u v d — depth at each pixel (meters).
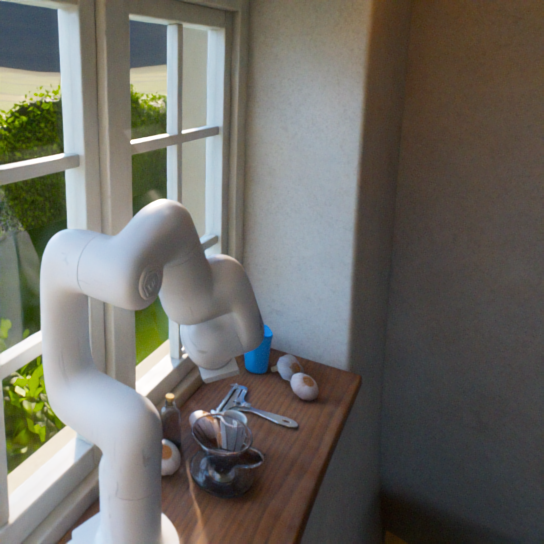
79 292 0.643
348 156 1.115
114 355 0.861
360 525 1.413
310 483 0.869
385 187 1.375
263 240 1.265
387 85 1.254
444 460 1.610
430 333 1.563
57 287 0.650
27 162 0.706
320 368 1.200
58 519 0.779
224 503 0.831
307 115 1.153
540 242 1.383
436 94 1.455
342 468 1.188
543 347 1.425
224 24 1.135
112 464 0.615
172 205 0.636
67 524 0.794
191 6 1.007
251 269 1.297
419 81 1.475
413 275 1.564
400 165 1.537
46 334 0.672
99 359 0.856
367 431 1.464
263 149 1.227
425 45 1.453
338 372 1.183
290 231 1.219
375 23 1.066
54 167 0.737
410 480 1.677
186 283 0.654
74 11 0.743
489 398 1.511
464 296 1.496
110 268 0.575
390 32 1.218
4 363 0.694
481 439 1.545
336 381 1.149
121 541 0.629
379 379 1.593
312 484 0.867
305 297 1.224
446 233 1.495
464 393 1.542
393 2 1.210
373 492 1.606
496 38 1.365
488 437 1.534
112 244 0.598
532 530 1.540
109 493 0.627
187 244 0.629
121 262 0.571
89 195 0.795
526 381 1.459
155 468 0.622
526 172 1.373
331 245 1.167
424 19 1.445
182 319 0.693
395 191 1.536
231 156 1.222
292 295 1.243
